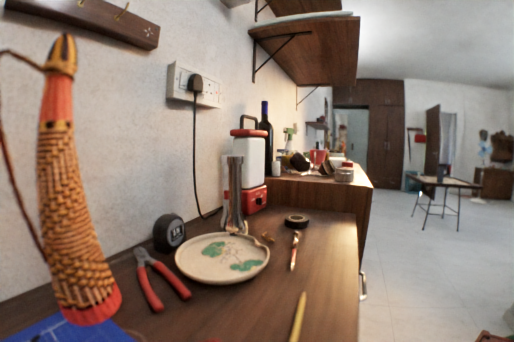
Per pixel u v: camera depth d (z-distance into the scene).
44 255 0.125
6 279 0.119
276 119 1.095
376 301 1.106
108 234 0.299
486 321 0.633
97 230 0.278
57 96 0.132
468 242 1.634
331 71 1.110
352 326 0.185
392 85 4.231
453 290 1.013
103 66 0.262
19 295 0.129
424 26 1.908
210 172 0.592
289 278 0.289
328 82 1.332
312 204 0.689
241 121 0.549
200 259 0.313
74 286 0.139
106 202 0.298
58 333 0.112
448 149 6.546
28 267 0.156
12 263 0.133
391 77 4.130
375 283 1.300
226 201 0.433
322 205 0.676
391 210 3.010
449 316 0.800
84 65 0.229
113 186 0.311
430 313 0.879
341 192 0.647
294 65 1.060
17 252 0.144
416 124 4.144
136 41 0.293
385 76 4.137
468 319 0.714
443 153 6.703
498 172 3.025
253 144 0.562
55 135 0.135
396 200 3.595
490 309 0.702
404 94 4.147
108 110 0.288
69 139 0.151
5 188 0.137
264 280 0.284
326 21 0.598
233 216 0.434
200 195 0.554
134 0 0.276
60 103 0.136
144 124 0.367
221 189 0.652
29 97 0.158
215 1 0.506
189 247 0.349
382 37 2.485
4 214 0.133
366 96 4.520
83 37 0.213
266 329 0.189
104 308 0.160
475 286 0.966
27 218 0.111
